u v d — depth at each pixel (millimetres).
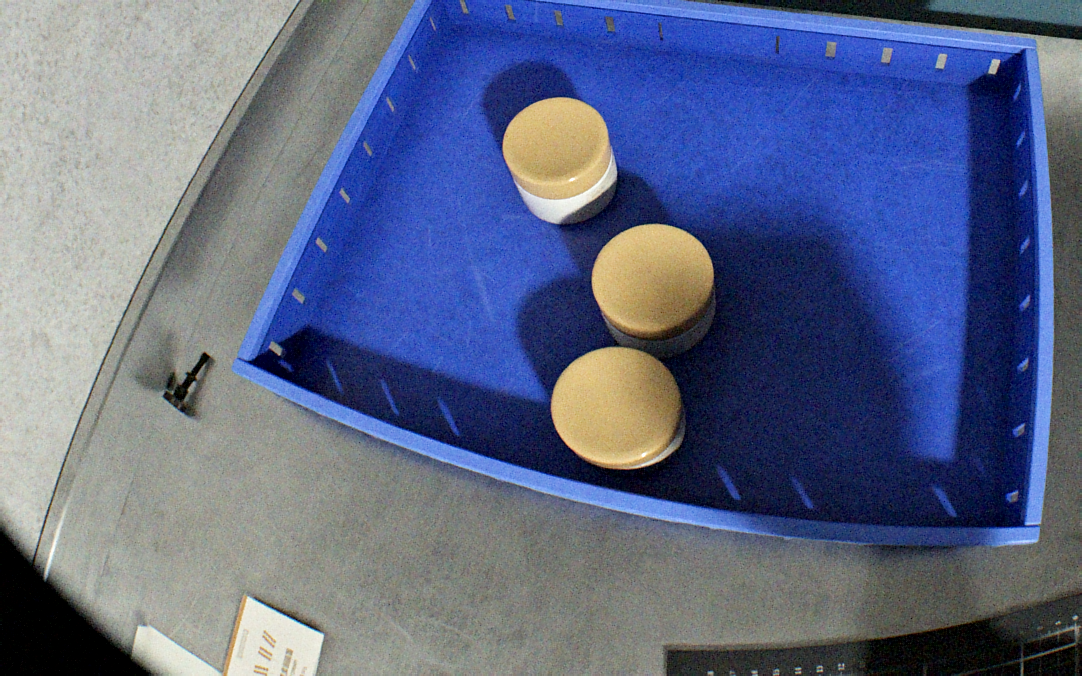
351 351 368
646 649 253
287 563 278
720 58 499
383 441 336
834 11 599
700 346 364
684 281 346
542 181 391
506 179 446
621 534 300
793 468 312
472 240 417
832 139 447
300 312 372
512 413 343
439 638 256
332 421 343
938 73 463
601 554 292
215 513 294
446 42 528
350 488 315
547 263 405
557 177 392
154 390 335
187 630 233
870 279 381
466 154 460
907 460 307
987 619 238
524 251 411
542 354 366
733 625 260
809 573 276
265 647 233
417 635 256
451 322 381
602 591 278
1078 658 206
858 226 405
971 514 279
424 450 292
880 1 580
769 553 287
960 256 383
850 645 242
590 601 274
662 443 290
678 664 244
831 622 255
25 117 281
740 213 418
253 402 348
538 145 408
